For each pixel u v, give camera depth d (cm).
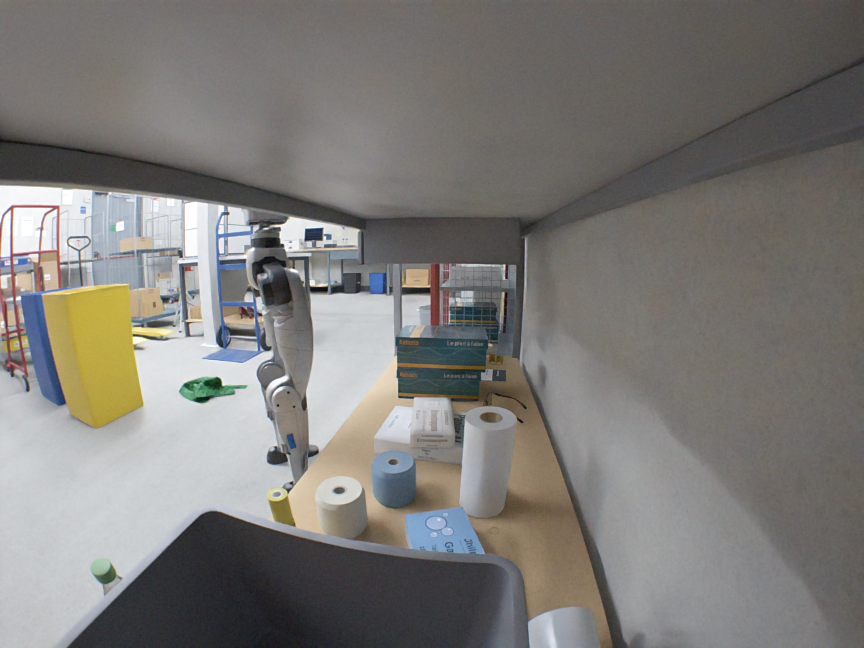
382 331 323.7
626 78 17.0
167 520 69.6
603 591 41.5
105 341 115.9
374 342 282.5
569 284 91.1
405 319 384.2
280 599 30.9
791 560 9.5
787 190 15.5
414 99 24.6
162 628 17.2
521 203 78.1
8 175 12.9
